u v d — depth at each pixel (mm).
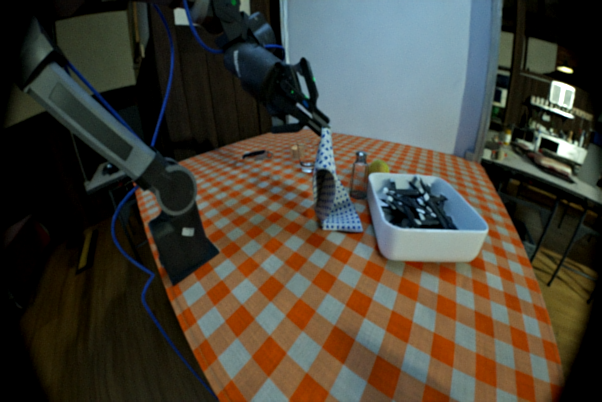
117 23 1532
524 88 2051
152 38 732
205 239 308
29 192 1069
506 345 140
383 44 824
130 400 577
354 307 227
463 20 554
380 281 256
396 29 757
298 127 309
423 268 266
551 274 883
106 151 161
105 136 157
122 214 1121
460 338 168
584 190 545
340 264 290
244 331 205
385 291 242
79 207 1649
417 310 211
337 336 198
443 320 192
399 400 136
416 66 762
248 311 227
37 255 1035
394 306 221
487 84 557
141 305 1041
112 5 1400
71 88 114
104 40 1474
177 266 266
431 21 644
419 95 799
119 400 557
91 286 1083
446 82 697
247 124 1363
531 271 208
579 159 1304
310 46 1091
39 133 1089
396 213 336
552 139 1628
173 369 757
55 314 778
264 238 350
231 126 1258
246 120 1348
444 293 223
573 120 1444
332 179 301
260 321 216
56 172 1344
